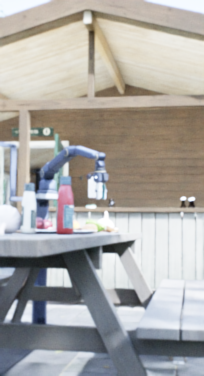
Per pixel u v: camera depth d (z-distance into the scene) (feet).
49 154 35.489
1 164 25.075
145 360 9.687
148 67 20.576
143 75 21.959
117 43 18.695
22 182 16.570
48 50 18.432
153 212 15.965
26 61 18.877
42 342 6.123
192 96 15.926
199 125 23.630
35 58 18.824
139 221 16.015
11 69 19.237
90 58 16.533
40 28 16.587
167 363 9.486
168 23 15.467
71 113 24.618
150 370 9.018
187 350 5.855
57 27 16.833
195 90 21.960
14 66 19.037
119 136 24.181
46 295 10.241
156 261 15.854
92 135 24.388
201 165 23.499
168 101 16.033
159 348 5.905
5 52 17.654
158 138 23.887
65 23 16.702
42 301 11.225
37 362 9.462
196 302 7.318
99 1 15.849
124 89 24.104
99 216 16.222
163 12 15.513
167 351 5.889
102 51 18.519
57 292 10.210
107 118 24.327
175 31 15.925
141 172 23.909
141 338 5.445
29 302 17.060
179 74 20.326
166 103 16.039
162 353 5.897
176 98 16.000
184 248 15.746
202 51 16.994
